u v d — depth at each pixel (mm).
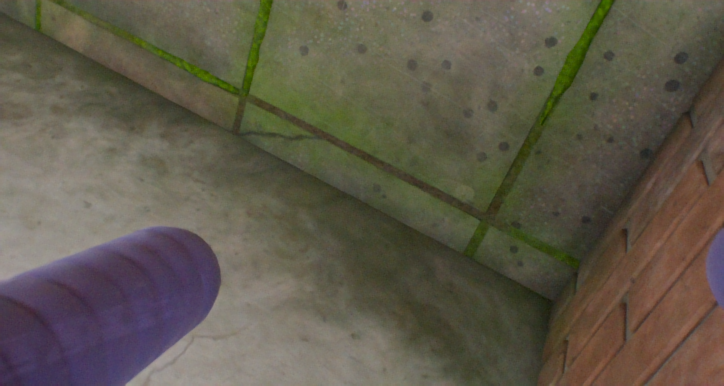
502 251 830
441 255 840
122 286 67
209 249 90
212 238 722
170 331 74
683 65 651
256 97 886
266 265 713
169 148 846
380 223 857
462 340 712
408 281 771
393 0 745
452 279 803
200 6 857
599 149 723
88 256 69
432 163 816
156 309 70
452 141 792
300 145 889
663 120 681
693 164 535
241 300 655
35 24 998
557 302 788
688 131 610
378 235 832
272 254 732
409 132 811
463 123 775
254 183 841
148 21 903
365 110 823
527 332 763
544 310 811
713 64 639
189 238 87
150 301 70
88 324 59
